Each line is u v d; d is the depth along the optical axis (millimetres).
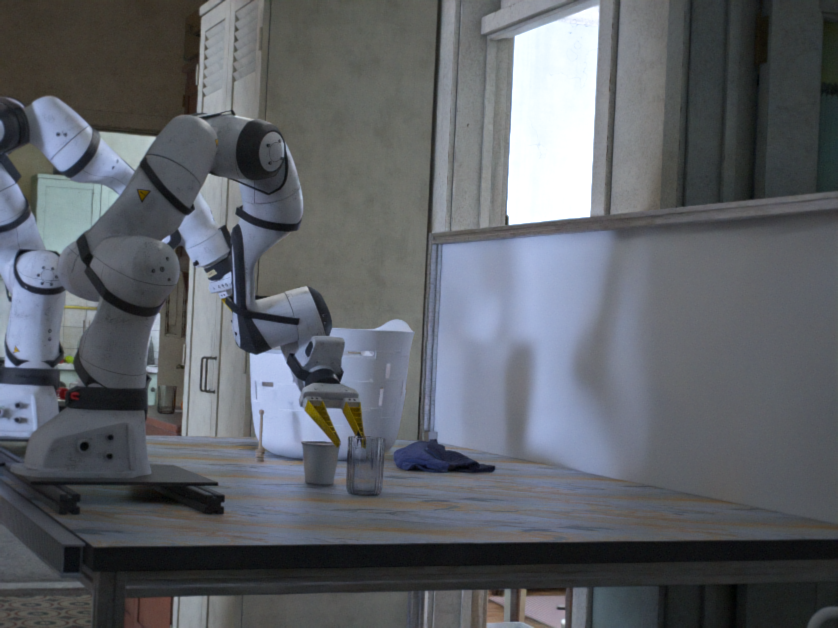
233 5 4665
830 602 3325
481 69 4439
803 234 2747
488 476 3219
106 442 2499
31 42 6891
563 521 2485
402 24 4505
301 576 2095
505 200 4478
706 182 3264
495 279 3889
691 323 3063
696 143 3255
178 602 4969
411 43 4516
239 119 2708
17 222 3253
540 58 7805
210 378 4710
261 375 3427
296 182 2842
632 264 3281
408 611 4180
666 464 3123
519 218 7768
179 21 7133
